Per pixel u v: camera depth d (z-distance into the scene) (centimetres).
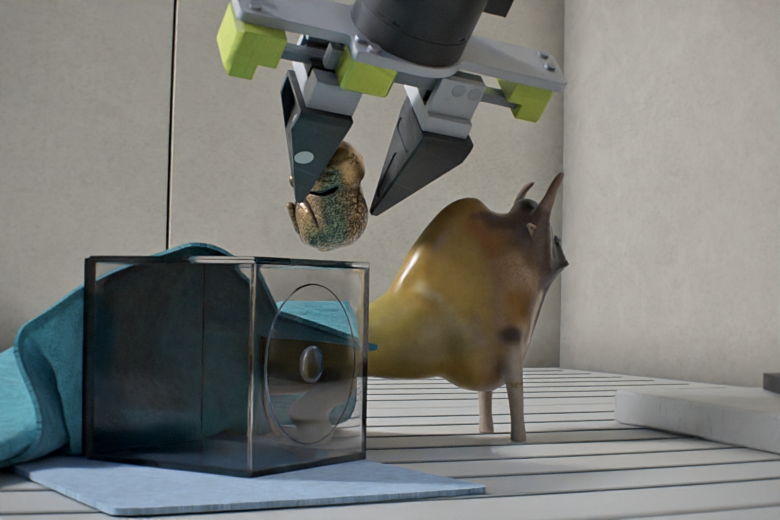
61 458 52.7
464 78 65.3
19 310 115.8
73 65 117.9
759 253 110.2
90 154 118.5
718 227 115.1
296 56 63.7
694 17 118.5
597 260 131.7
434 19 61.3
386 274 129.7
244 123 124.2
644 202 124.9
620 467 56.3
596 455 60.5
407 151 67.1
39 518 40.5
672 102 121.3
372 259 129.2
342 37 62.3
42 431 50.2
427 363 65.3
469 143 66.5
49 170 117.0
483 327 65.4
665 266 121.8
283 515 42.8
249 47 60.6
